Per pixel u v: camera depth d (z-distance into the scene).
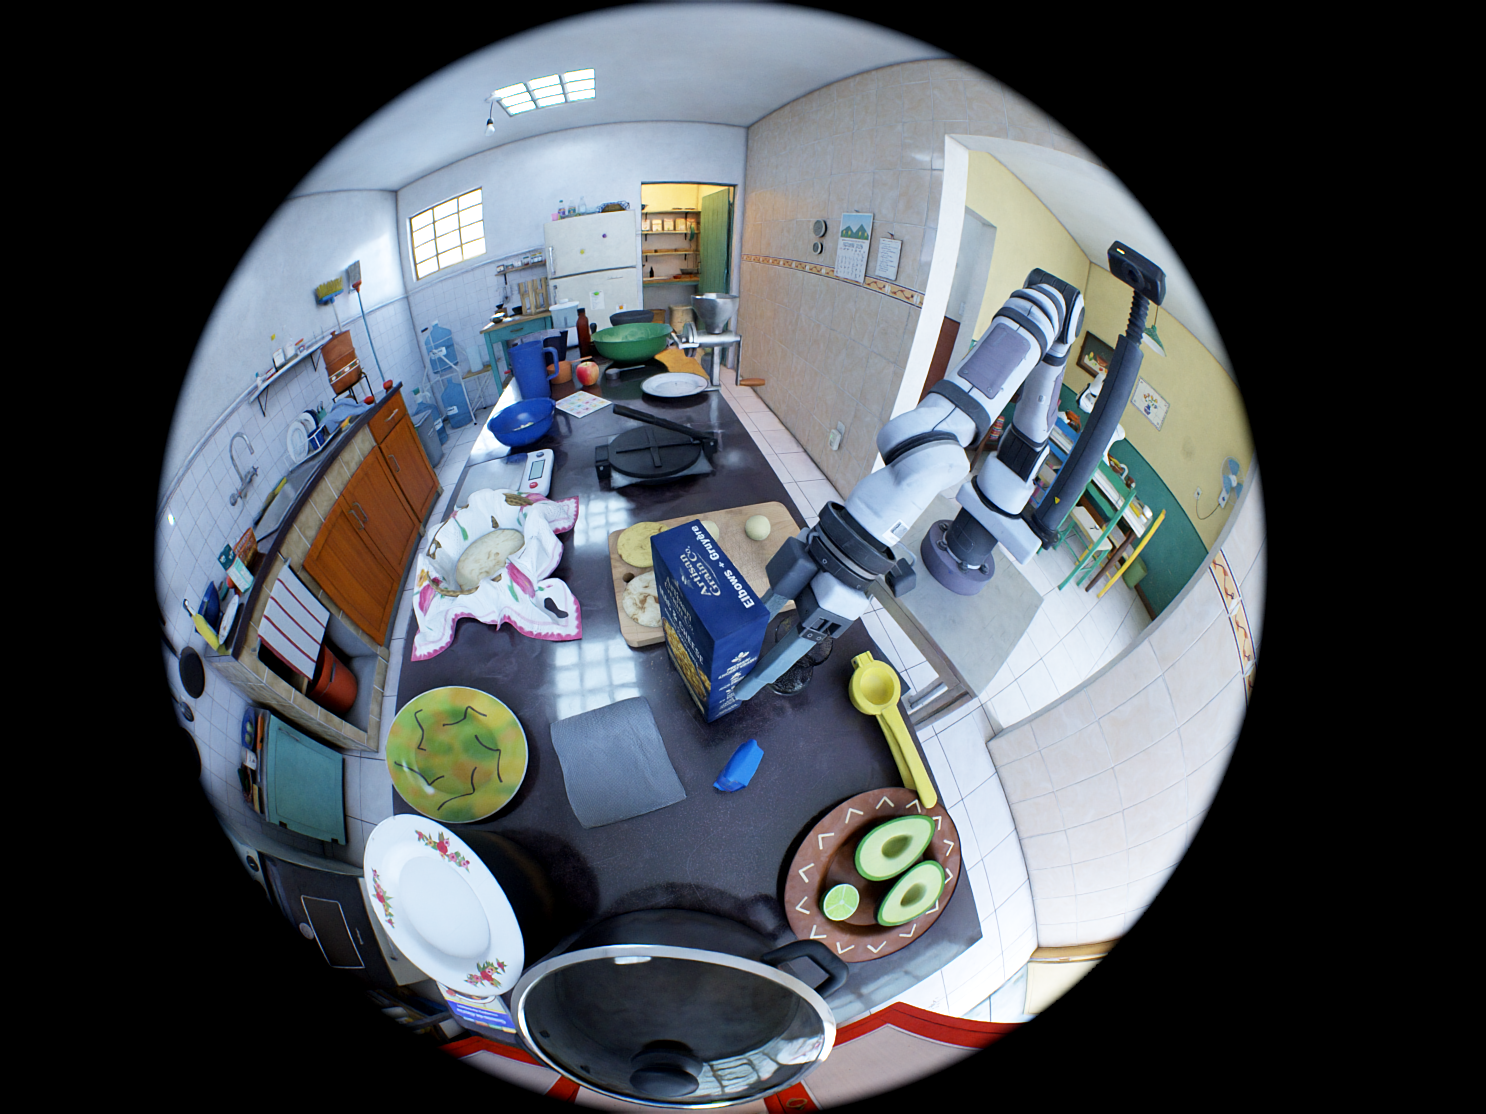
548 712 0.370
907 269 0.974
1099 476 1.307
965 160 0.398
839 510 0.259
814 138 0.906
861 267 1.215
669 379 0.979
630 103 0.815
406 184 0.739
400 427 1.406
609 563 0.522
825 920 0.207
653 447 0.661
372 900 0.084
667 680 0.408
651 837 0.287
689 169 1.663
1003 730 1.042
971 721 1.120
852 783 0.325
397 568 1.367
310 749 0.570
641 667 0.418
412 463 1.572
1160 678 0.295
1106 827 0.308
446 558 0.464
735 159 1.620
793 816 0.304
